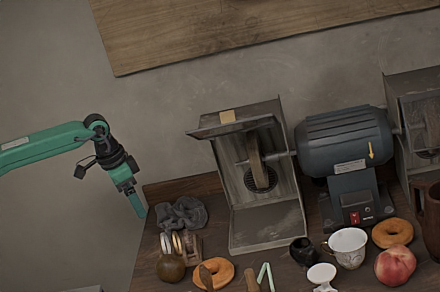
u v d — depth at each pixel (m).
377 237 1.416
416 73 1.453
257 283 1.322
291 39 1.624
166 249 1.619
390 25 1.591
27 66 1.686
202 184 1.826
